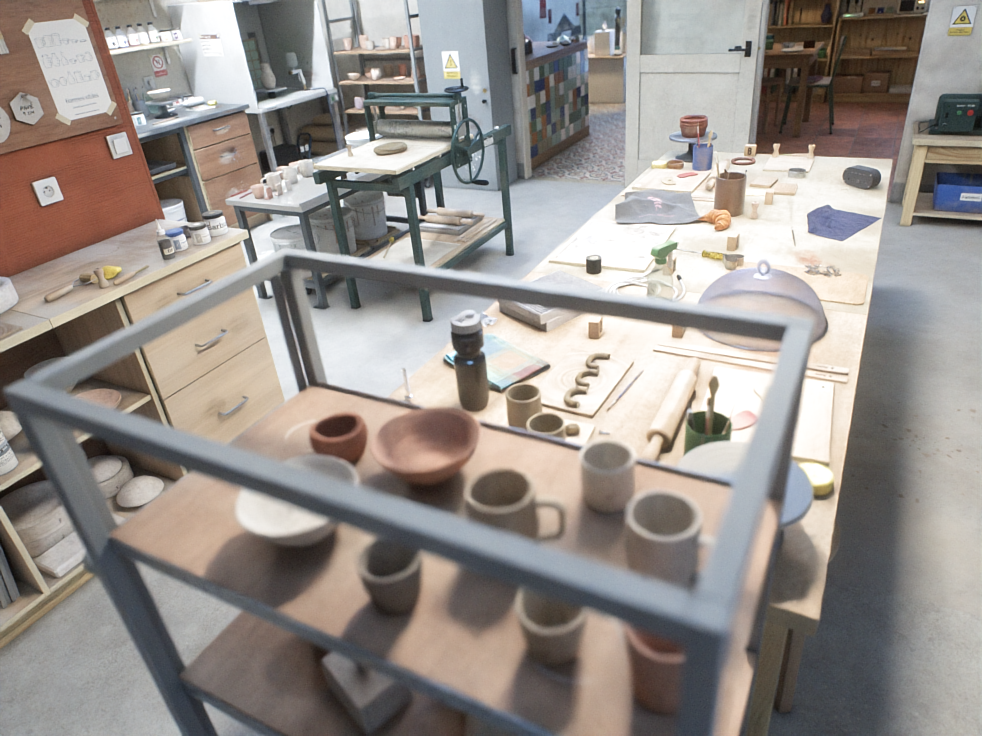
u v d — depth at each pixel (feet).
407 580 2.427
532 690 2.224
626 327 6.222
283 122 20.626
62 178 7.848
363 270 3.391
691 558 2.396
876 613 6.417
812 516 4.028
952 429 8.640
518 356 5.839
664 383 5.377
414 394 5.527
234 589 2.697
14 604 6.881
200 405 8.214
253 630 3.724
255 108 17.193
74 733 6.011
